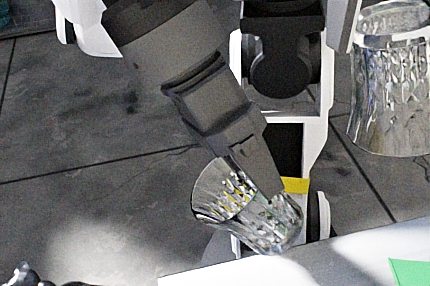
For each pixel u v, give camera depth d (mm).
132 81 2537
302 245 648
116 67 2658
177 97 407
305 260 630
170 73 385
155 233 1750
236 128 388
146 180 1963
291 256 636
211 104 396
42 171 2055
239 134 390
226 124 391
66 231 1791
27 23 3092
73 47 2873
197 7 383
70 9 393
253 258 639
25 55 2846
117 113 2330
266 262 633
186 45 378
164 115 2288
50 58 2794
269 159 414
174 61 380
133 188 1934
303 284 603
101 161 2074
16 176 2044
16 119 2360
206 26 387
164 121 2252
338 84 2367
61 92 2511
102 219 1822
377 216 1728
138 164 2040
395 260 613
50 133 2252
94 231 1781
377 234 652
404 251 628
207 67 400
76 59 2761
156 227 1771
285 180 855
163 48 376
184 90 397
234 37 814
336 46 332
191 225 1765
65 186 1974
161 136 2170
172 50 377
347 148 2015
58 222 1828
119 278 1617
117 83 2534
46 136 2237
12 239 1783
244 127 390
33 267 1679
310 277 610
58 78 2619
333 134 2086
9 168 2087
